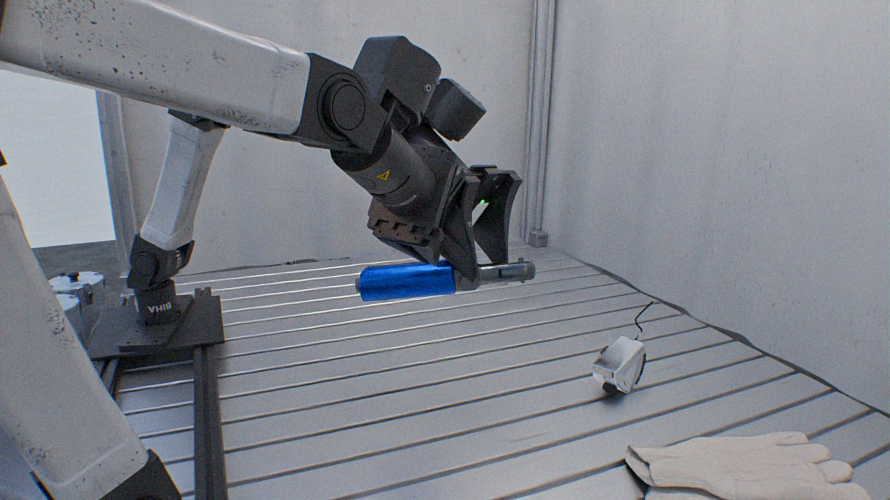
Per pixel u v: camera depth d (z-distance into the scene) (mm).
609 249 1276
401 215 542
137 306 856
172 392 761
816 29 762
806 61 786
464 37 1319
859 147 729
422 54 466
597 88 1235
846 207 757
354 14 1218
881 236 708
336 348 900
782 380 809
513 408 742
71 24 260
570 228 1399
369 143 419
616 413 730
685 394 775
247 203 1244
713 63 947
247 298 1105
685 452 629
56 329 286
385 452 659
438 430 693
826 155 774
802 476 569
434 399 761
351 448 655
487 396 772
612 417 722
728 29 909
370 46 461
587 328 986
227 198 1227
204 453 591
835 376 788
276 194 1259
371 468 621
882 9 674
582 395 773
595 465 629
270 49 350
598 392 781
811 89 780
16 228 261
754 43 854
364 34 1238
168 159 775
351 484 595
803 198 813
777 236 864
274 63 353
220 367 832
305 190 1291
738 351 901
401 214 539
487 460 641
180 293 1115
